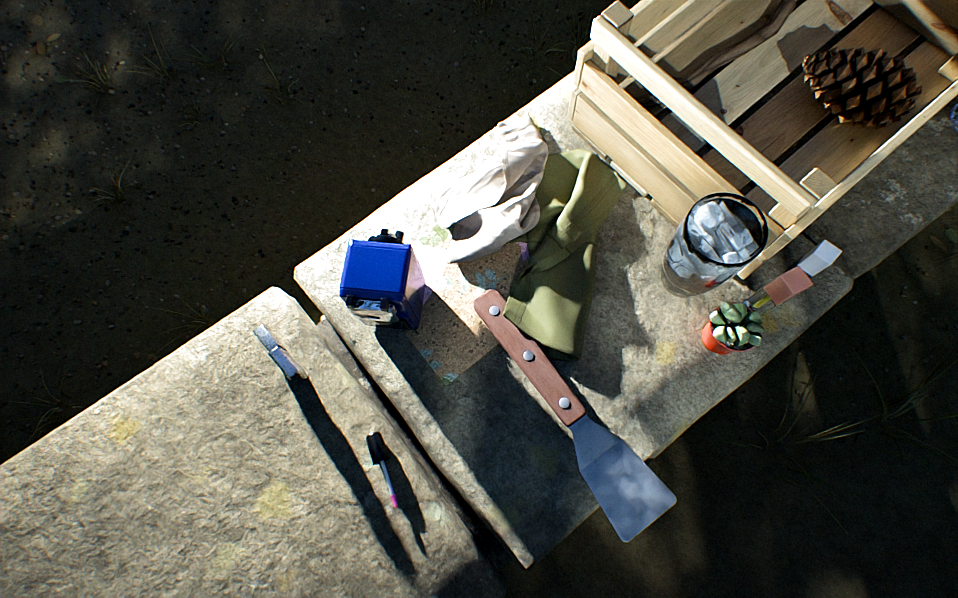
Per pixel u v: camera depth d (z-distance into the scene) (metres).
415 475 0.656
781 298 0.631
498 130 0.786
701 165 0.625
